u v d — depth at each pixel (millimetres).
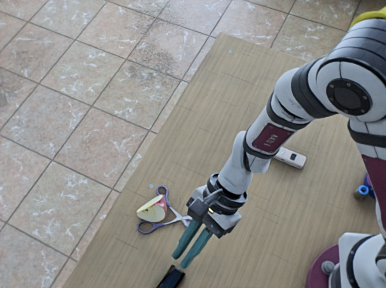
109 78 2115
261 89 1012
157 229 848
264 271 797
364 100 327
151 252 825
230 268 803
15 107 2050
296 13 2283
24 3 2421
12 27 2327
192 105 997
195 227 682
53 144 1934
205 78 1036
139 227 852
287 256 810
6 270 1652
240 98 1001
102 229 853
